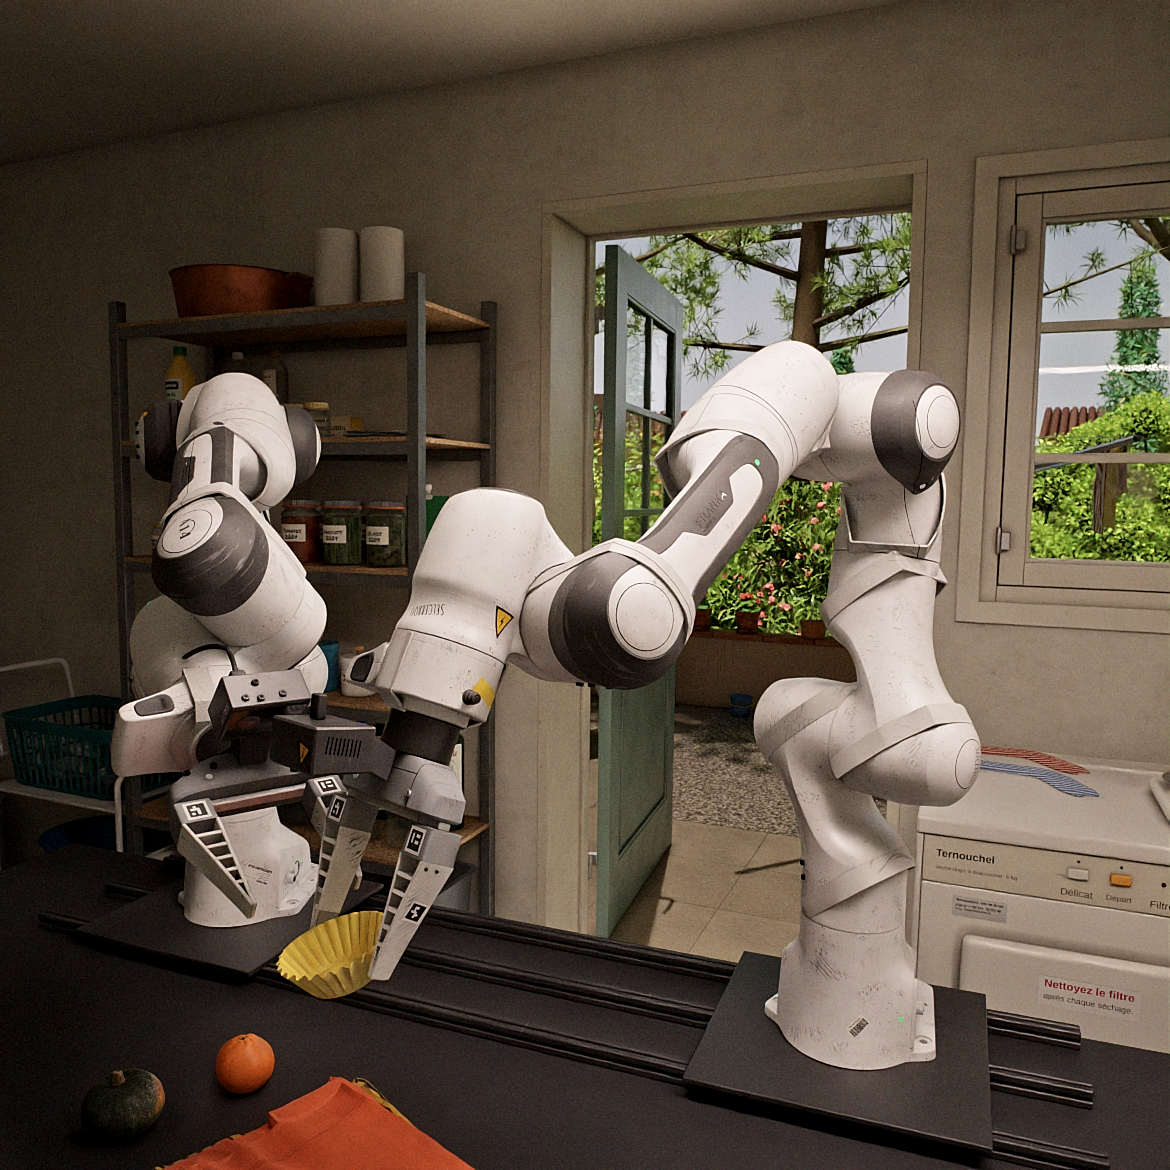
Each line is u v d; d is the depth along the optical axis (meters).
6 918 1.344
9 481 3.347
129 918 1.295
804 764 1.004
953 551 2.163
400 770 0.681
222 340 2.780
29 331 3.247
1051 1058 1.039
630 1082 0.991
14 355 3.285
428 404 2.660
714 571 0.722
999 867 1.572
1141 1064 1.028
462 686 0.687
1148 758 2.044
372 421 2.737
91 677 3.268
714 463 0.754
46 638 3.340
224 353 2.900
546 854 2.635
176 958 1.196
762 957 1.213
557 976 1.170
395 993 1.124
